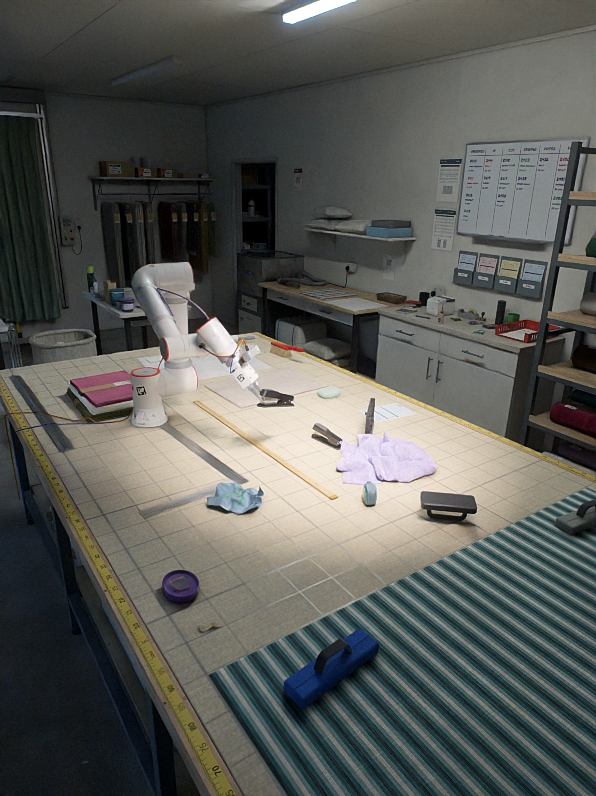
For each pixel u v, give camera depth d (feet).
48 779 6.053
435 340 13.285
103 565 4.809
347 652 3.837
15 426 7.555
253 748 3.285
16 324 21.847
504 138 12.548
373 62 14.273
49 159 20.790
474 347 12.384
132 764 6.223
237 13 10.266
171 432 7.329
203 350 6.288
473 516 5.614
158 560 4.884
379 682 3.730
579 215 11.502
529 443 12.829
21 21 11.066
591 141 11.035
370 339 17.589
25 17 10.780
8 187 19.703
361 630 4.029
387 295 16.586
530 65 11.748
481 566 4.879
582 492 6.084
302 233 19.480
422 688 3.692
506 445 7.152
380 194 16.038
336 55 13.554
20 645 7.770
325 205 18.160
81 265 22.562
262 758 3.230
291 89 18.385
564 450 11.524
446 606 4.411
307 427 7.567
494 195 12.982
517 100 12.129
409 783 3.107
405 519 5.543
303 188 18.948
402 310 14.334
